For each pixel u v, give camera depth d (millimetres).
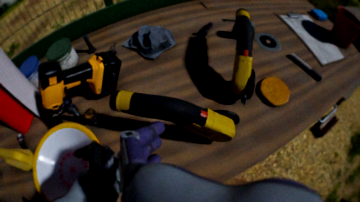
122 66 516
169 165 95
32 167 337
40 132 418
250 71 385
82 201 172
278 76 476
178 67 502
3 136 410
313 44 545
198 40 555
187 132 409
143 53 527
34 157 333
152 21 620
